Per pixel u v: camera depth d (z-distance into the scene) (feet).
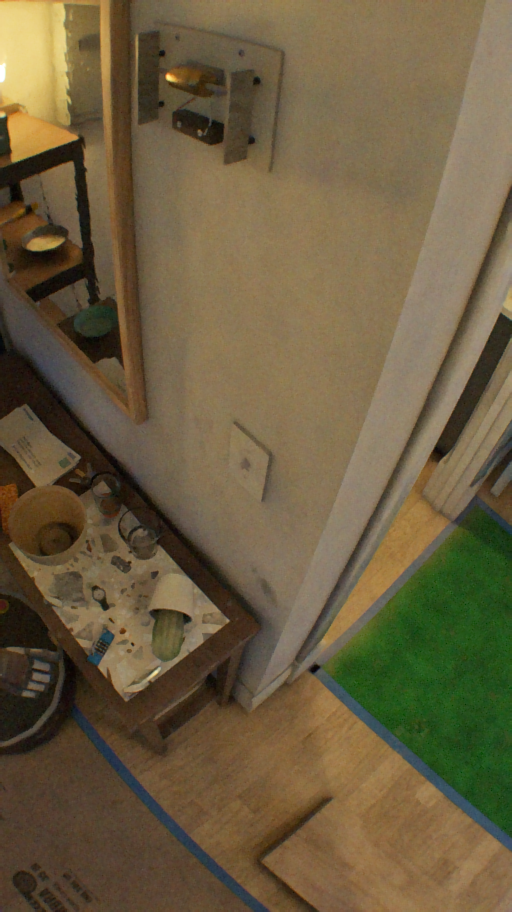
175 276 2.237
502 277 1.716
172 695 3.241
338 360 1.773
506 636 6.212
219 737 5.429
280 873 4.261
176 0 1.317
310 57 1.164
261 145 1.466
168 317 2.465
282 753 5.358
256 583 3.384
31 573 3.623
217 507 3.201
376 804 5.023
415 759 5.325
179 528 3.955
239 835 4.785
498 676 5.908
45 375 4.656
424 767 5.265
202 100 1.517
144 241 2.269
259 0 1.135
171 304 2.384
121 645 3.395
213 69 1.385
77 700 5.528
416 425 2.388
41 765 5.037
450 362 2.056
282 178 1.504
